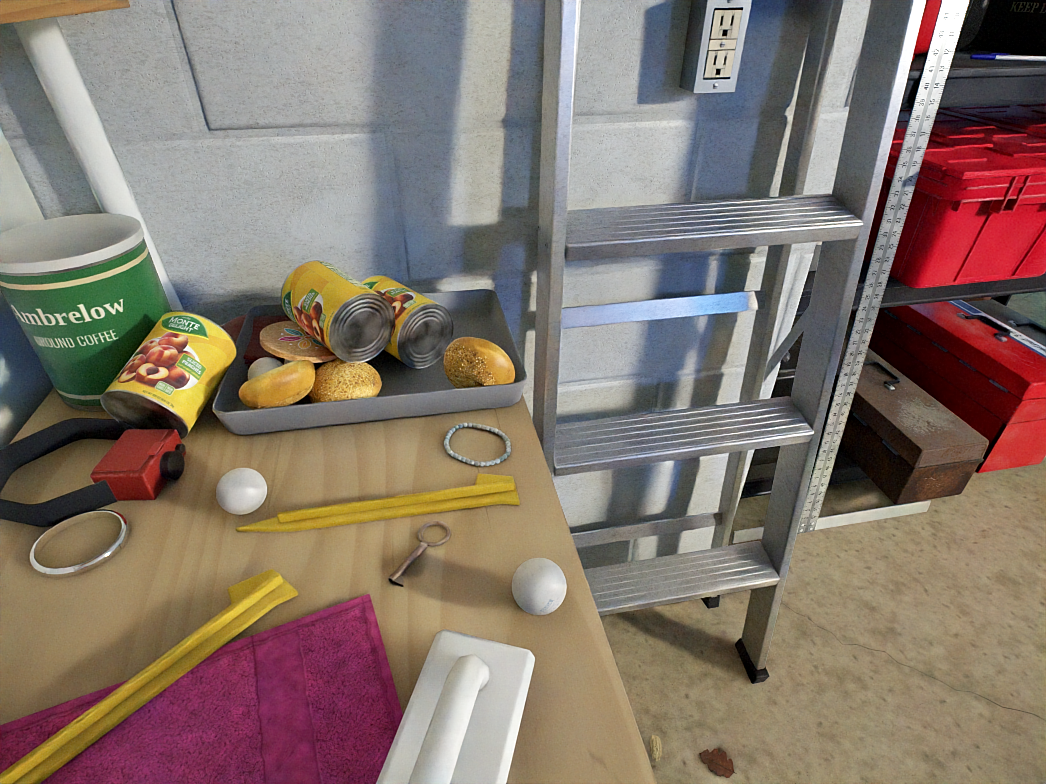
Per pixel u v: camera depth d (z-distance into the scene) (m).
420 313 0.626
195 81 0.644
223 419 0.546
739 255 0.903
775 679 1.196
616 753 0.339
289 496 0.506
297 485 0.517
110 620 0.409
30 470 0.533
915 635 1.276
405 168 0.734
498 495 0.501
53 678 0.375
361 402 0.562
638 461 0.840
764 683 1.189
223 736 0.343
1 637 0.399
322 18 0.631
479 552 0.457
